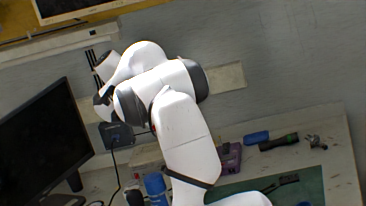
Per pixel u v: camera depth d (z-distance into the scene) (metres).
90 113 2.701
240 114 2.673
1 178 2.339
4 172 2.349
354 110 2.618
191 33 2.574
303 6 2.493
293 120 2.618
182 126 1.595
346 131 2.474
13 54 2.602
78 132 2.599
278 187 2.274
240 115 2.674
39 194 2.458
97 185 2.660
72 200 2.579
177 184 1.610
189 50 2.599
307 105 2.631
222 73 2.585
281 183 2.274
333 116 2.595
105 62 2.118
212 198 2.333
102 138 2.725
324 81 2.589
